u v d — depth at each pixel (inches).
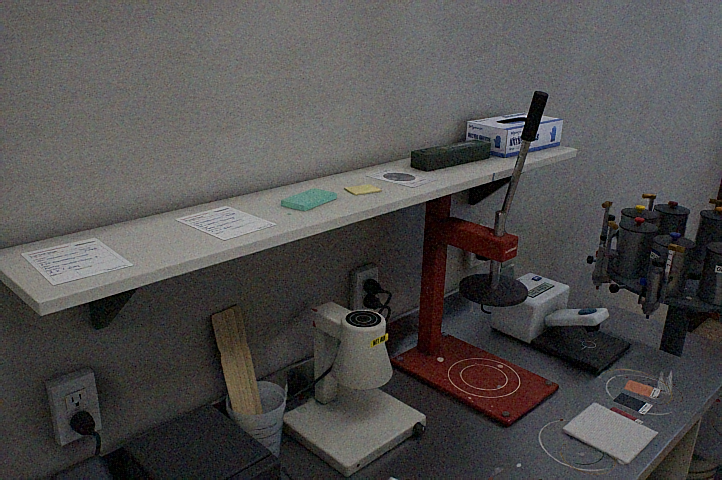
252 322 53.47
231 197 48.59
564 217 88.33
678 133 109.86
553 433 56.16
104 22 38.66
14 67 35.92
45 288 33.15
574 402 60.54
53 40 36.95
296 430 53.86
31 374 41.38
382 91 56.86
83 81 38.73
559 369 65.85
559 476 51.14
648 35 91.37
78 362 43.46
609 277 81.32
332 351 55.85
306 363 58.69
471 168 58.37
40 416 42.59
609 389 62.71
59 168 39.12
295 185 51.82
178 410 50.53
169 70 42.38
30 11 35.72
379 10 54.00
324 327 53.59
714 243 74.35
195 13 42.57
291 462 51.84
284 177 51.68
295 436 54.12
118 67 39.97
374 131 57.52
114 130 40.88
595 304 104.53
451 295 72.64
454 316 74.29
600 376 64.83
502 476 50.97
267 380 55.76
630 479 51.03
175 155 44.36
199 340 50.12
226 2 43.93
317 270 57.21
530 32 70.50
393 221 62.79
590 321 66.40
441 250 62.93
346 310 54.26
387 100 57.61
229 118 46.59
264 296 53.63
